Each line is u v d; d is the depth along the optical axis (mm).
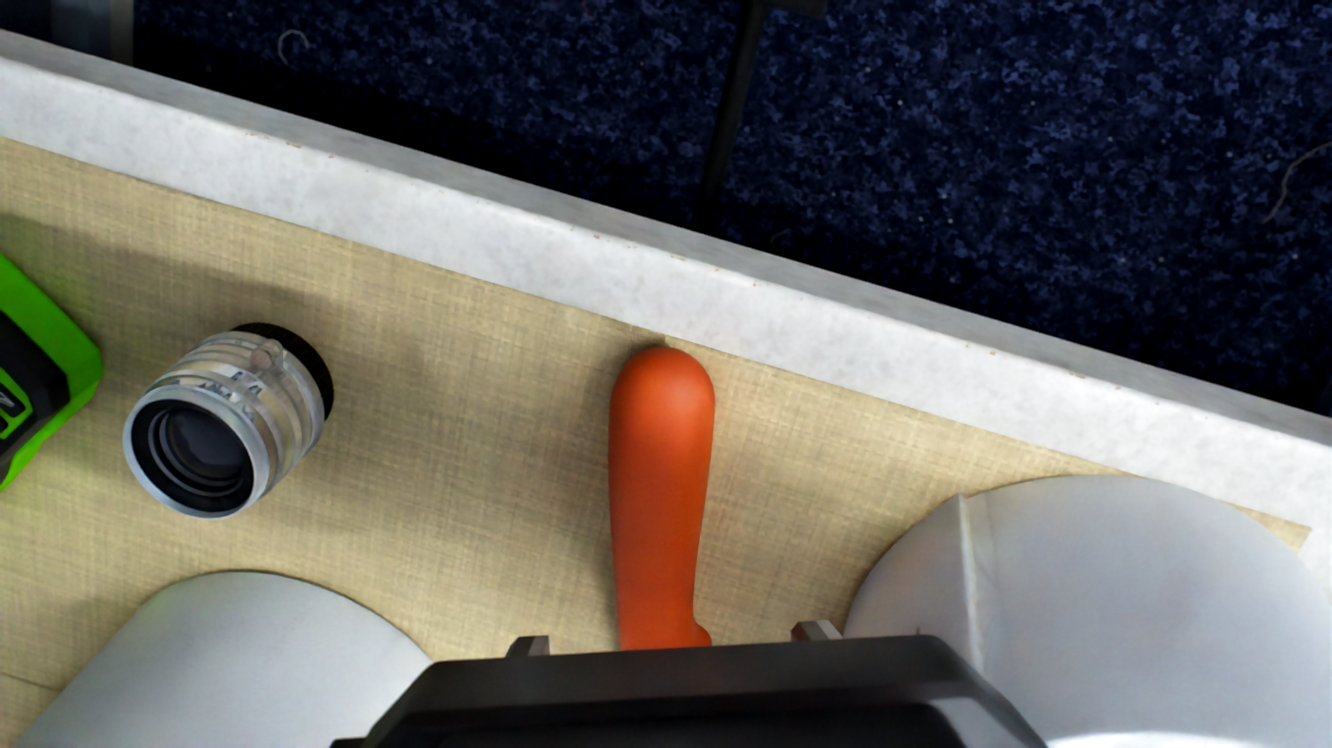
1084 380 320
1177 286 1179
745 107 1178
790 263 341
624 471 332
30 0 1107
